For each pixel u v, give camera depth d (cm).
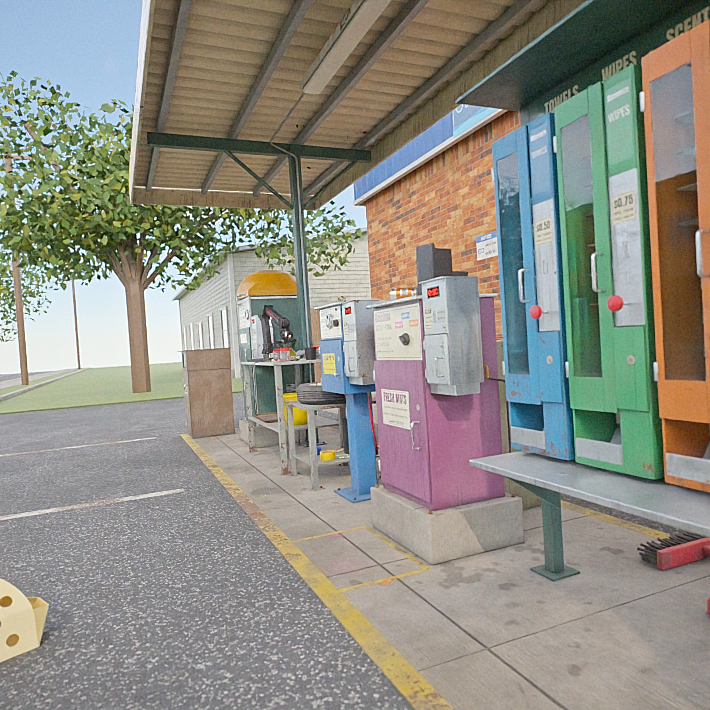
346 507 308.3
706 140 125.3
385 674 151.5
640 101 143.1
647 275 143.9
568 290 166.0
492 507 233.2
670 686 138.7
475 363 214.0
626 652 154.4
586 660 151.8
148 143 455.9
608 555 221.0
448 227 734.9
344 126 489.2
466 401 234.3
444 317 210.4
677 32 148.7
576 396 165.8
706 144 125.3
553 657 154.2
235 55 360.5
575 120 159.4
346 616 184.7
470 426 235.0
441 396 229.5
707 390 128.9
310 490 349.5
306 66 380.4
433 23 338.1
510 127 611.5
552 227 171.5
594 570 208.1
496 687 142.6
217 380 602.3
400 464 249.3
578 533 246.9
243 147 486.3
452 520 225.5
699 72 125.7
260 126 477.7
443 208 742.8
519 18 326.0
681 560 207.2
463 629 171.9
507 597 191.0
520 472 169.1
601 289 153.3
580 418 169.5
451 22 338.3
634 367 146.6
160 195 634.0
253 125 474.6
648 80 137.4
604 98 150.8
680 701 133.0
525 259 182.1
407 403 239.3
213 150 480.0
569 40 159.9
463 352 211.8
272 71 370.1
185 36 335.4
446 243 741.8
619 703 133.6
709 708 130.0
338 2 311.5
